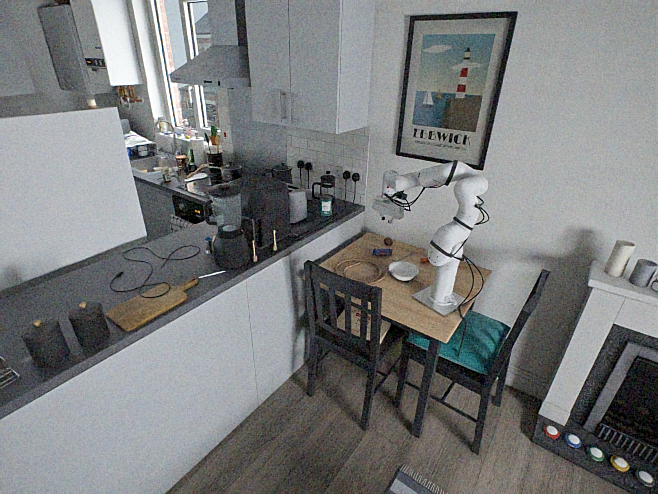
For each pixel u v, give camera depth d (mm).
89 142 1654
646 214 1567
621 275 1594
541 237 1851
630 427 1829
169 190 2674
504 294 2078
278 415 2044
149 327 1343
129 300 1442
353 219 2359
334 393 2183
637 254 1637
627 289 1510
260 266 1749
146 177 2887
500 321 1953
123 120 3572
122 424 1372
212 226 2101
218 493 1678
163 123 3547
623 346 1706
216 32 2349
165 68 3417
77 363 1169
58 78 3757
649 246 1601
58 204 1621
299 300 2118
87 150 1657
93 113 1635
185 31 3002
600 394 1833
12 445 1078
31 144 1482
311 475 1757
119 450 1396
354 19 1812
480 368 1685
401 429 1981
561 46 1533
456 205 2057
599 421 1881
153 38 3325
